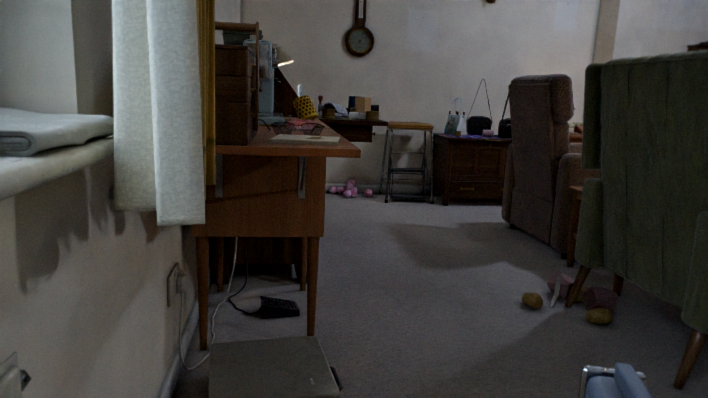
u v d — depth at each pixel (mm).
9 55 798
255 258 2481
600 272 2891
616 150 2091
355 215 3973
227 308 2204
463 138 4354
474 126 4665
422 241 3344
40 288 706
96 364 935
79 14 831
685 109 1728
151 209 693
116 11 651
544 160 3164
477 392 1660
